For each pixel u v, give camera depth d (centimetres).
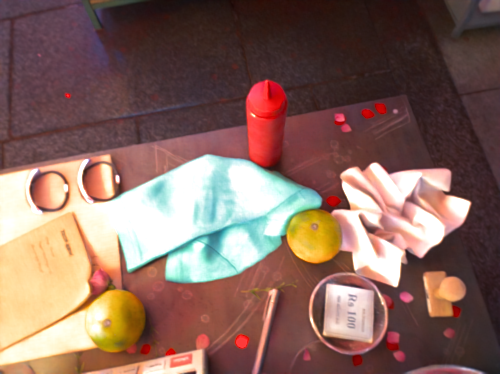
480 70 179.4
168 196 69.2
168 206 68.5
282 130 62.3
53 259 66.4
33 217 69.2
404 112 75.3
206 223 66.7
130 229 68.0
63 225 68.2
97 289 63.0
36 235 67.8
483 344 61.8
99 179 71.3
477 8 181.8
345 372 60.9
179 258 65.5
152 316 64.0
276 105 56.0
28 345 62.3
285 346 62.2
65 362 61.9
